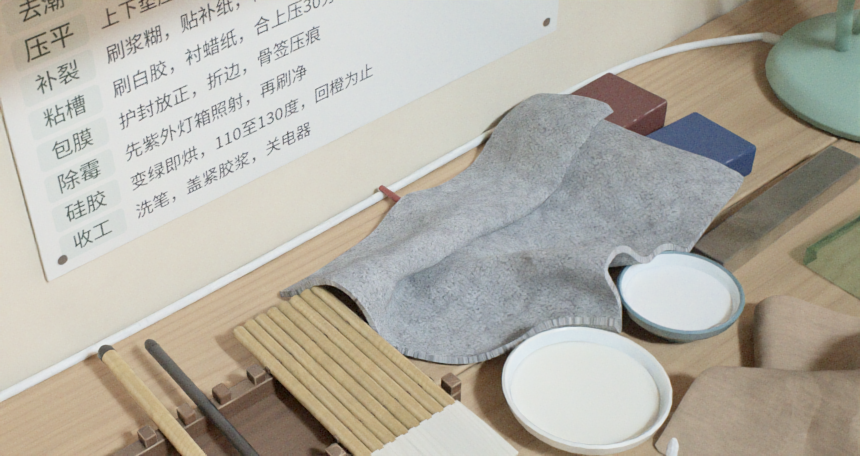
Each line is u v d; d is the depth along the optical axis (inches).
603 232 30.69
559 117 32.52
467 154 34.26
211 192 29.56
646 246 29.56
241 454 25.43
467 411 25.50
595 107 32.40
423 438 25.06
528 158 32.49
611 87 34.35
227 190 29.84
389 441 25.09
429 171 33.66
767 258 29.72
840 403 23.21
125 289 29.85
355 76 30.37
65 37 24.88
